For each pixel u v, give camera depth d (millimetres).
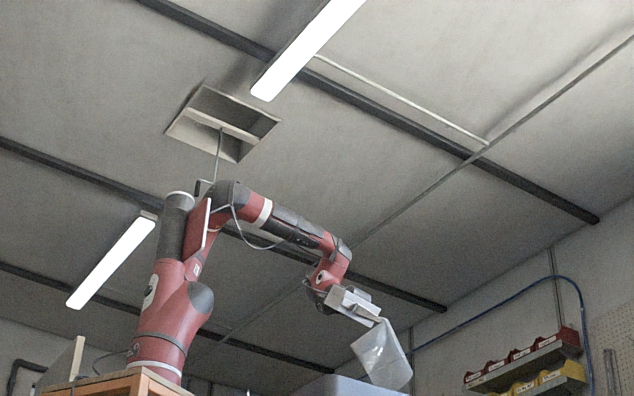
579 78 3150
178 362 1849
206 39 3123
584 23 2977
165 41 3136
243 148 3761
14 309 5130
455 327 4657
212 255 4456
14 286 4864
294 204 4026
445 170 3761
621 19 2949
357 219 4118
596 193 3870
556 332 4004
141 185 3935
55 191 4002
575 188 3842
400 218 4099
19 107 3478
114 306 4953
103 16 3031
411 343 5030
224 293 4813
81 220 4214
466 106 3393
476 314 4601
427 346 4883
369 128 3533
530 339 4147
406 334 5116
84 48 3174
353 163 3740
